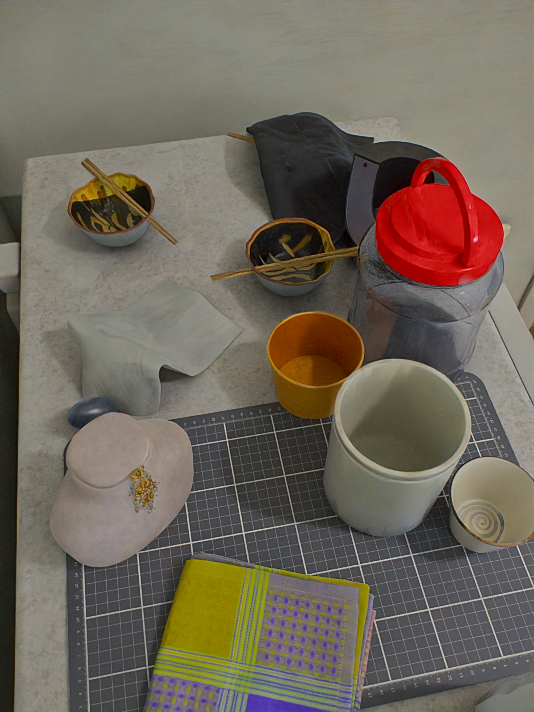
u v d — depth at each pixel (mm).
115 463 536
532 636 591
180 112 1042
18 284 859
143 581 614
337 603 583
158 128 1058
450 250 591
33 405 720
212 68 992
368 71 1046
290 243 828
